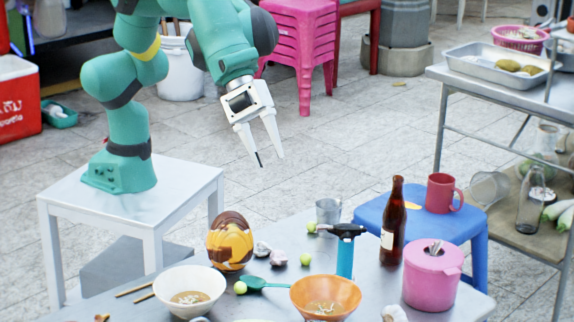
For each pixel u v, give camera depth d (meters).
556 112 2.253
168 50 4.171
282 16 4.090
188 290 1.769
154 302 1.756
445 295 1.738
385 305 1.774
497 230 2.599
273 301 1.775
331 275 1.758
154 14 1.889
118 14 2.011
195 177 2.345
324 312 1.713
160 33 4.369
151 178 2.274
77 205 2.167
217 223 1.820
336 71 4.545
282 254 1.907
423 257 1.735
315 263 1.922
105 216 2.134
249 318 1.715
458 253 1.757
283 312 1.739
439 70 2.516
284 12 4.067
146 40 2.043
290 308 1.753
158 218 2.117
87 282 2.354
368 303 1.779
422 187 2.486
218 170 2.392
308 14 3.993
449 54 2.542
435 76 2.520
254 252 1.934
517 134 2.482
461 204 2.296
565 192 2.863
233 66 1.424
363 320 1.721
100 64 2.076
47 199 2.199
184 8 1.720
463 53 2.596
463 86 2.455
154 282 1.708
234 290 1.788
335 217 2.002
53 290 2.335
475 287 2.421
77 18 4.430
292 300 1.666
